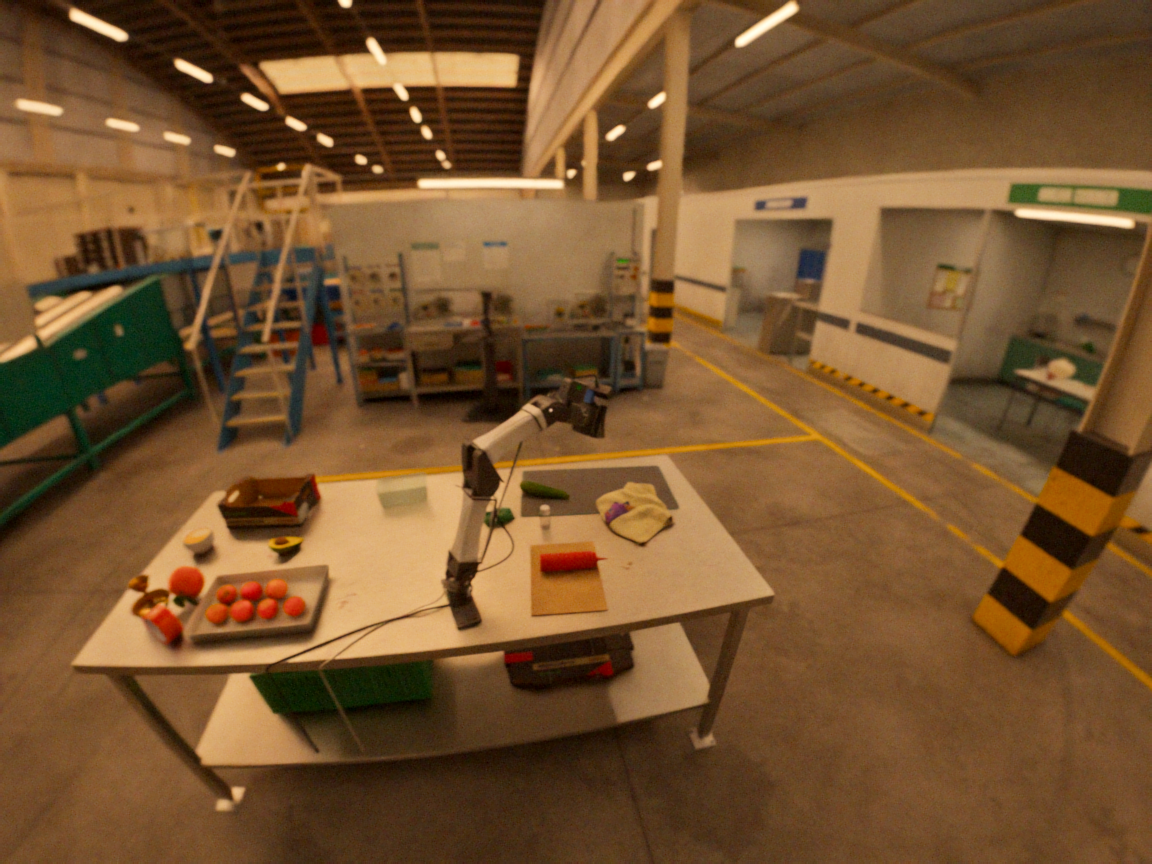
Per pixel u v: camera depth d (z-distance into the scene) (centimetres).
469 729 139.8
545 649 168.8
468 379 496.5
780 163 1218.7
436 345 457.6
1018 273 561.6
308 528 144.1
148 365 398.2
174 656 91.9
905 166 810.4
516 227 476.1
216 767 116.7
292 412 407.6
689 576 129.0
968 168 674.9
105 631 94.3
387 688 142.0
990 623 200.4
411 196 3233.5
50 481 269.2
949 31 486.7
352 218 434.0
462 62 2067.8
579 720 144.6
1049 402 563.0
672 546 141.8
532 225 478.8
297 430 416.5
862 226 503.1
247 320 435.6
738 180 1453.2
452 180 407.5
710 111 1049.2
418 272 472.9
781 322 699.3
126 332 364.4
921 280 530.3
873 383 518.5
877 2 469.0
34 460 300.6
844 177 986.2
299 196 420.9
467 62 2072.5
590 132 1014.9
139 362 384.2
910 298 538.8
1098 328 508.7
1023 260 553.2
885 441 425.4
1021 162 577.0
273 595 110.5
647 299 1295.8
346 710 141.9
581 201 478.0
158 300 412.3
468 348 524.5
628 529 147.5
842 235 538.8
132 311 372.0
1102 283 492.8
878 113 846.6
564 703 150.5
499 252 482.7
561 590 122.7
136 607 98.1
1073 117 475.9
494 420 450.8
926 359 439.1
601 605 117.9
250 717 133.9
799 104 956.0
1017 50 475.7
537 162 2109.0
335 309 706.3
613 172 2314.8
